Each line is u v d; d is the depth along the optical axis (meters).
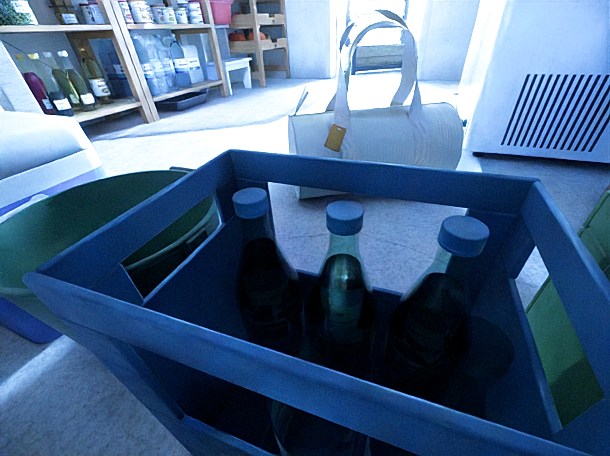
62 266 0.166
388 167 0.254
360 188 0.276
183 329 0.121
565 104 0.882
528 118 0.937
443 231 0.211
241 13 2.850
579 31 0.782
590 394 0.172
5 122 0.450
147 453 0.361
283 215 0.811
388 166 0.254
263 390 0.125
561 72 0.843
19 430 0.388
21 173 0.407
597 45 0.785
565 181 0.911
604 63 0.800
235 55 2.895
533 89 0.890
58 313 0.167
